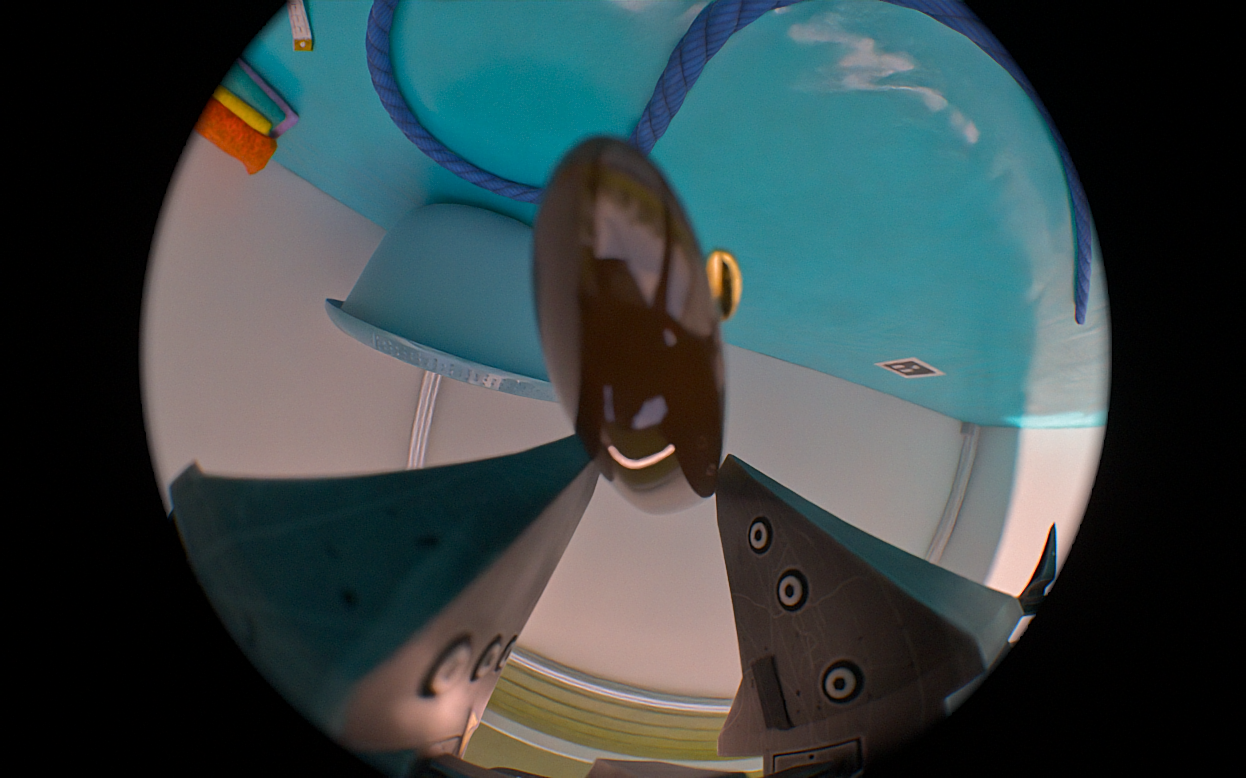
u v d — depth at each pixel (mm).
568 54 68
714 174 117
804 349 337
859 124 57
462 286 171
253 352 154
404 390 455
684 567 408
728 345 452
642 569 418
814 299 200
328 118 82
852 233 113
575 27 55
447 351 160
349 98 72
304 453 242
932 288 110
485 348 175
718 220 153
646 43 59
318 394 270
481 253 179
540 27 55
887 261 116
